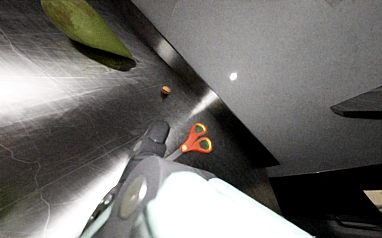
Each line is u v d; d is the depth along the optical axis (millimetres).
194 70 294
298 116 257
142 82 174
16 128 62
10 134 59
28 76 80
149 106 151
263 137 324
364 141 229
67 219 56
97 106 101
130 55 183
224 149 232
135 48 231
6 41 83
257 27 208
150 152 72
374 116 167
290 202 964
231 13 213
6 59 77
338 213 809
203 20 238
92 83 112
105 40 136
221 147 228
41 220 51
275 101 261
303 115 251
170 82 249
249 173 245
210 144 194
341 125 231
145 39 301
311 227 918
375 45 165
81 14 109
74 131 79
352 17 161
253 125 317
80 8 107
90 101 100
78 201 61
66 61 107
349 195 700
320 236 929
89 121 89
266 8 191
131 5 269
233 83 280
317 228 892
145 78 187
